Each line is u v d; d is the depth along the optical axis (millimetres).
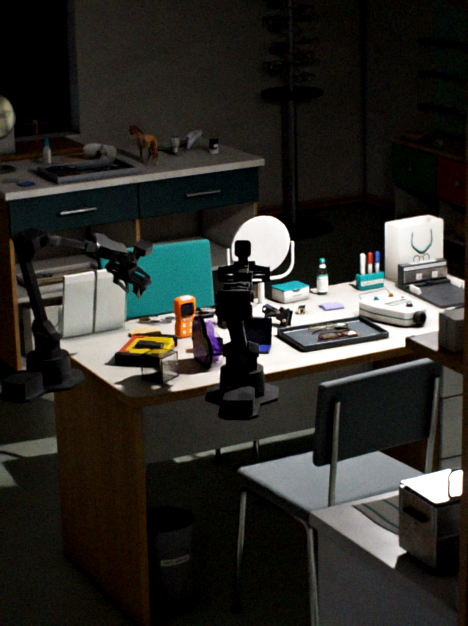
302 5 9288
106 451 5040
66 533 5475
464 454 3003
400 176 9303
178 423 5319
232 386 4666
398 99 9745
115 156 7435
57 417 5376
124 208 7068
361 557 3395
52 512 5859
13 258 6909
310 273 8734
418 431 4747
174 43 9398
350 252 9118
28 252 4747
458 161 8790
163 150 7522
